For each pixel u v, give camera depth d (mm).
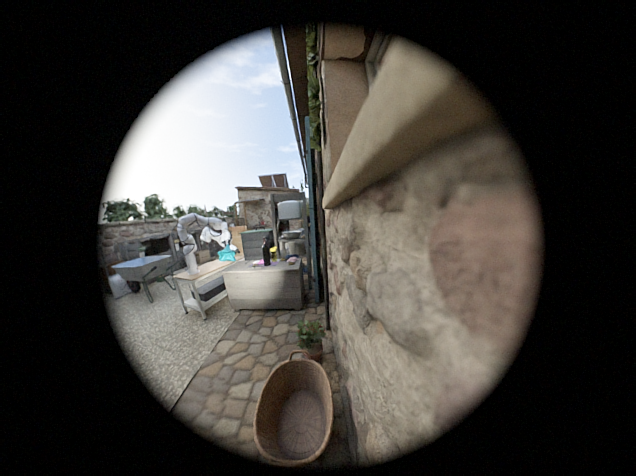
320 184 940
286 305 1390
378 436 178
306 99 1662
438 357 101
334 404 560
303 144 2985
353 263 381
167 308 1308
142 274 1287
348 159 188
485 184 67
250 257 1746
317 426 452
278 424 453
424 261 142
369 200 264
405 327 136
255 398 583
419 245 152
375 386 229
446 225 94
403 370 155
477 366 58
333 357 864
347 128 736
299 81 1301
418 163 105
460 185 83
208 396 537
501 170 53
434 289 115
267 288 1342
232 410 491
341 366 706
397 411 132
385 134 86
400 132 75
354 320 425
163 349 762
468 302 76
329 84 663
